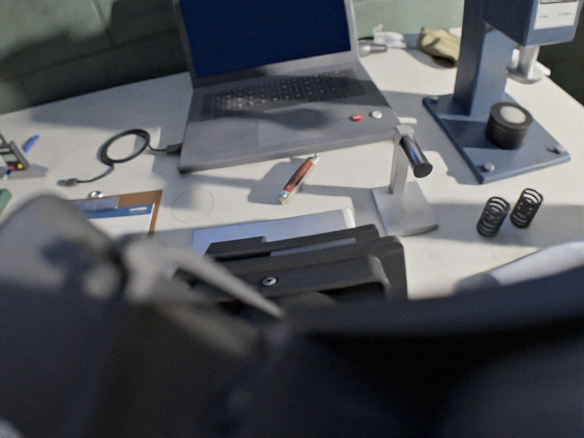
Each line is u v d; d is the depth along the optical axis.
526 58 0.313
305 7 0.599
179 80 0.752
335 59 0.626
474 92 0.414
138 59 0.783
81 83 0.820
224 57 0.640
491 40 0.366
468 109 0.434
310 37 0.616
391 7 0.698
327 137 0.466
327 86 0.569
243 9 0.608
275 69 0.641
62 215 0.057
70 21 0.720
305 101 0.546
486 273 0.265
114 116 0.685
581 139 0.356
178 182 0.484
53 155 0.616
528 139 0.373
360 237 0.149
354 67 0.604
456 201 0.349
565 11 0.253
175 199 0.457
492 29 0.357
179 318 0.051
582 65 0.752
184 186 0.474
